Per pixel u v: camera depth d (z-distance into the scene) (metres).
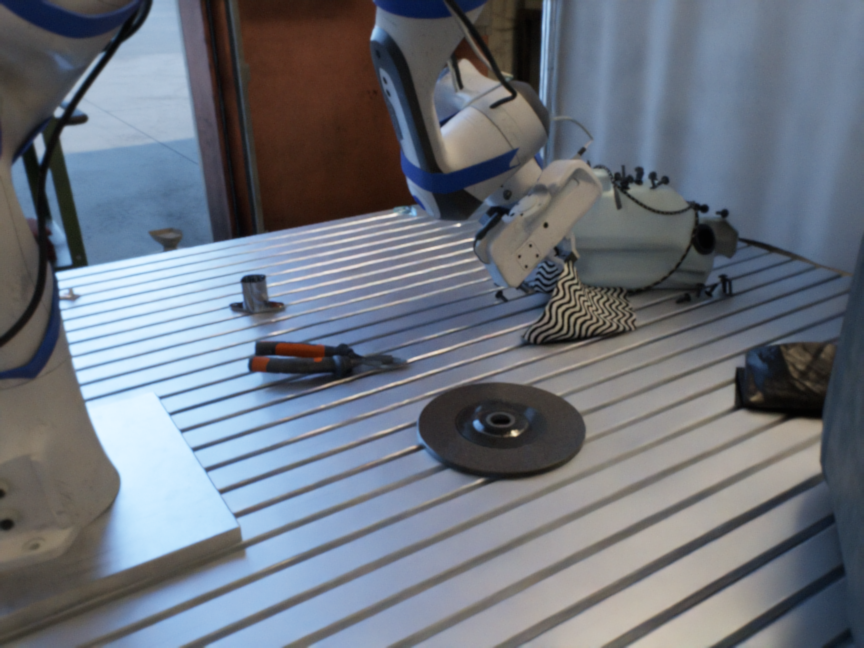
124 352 1.029
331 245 1.402
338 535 0.695
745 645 0.579
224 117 2.813
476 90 0.909
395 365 0.969
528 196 1.084
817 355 0.870
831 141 1.217
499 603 0.619
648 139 1.524
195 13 2.724
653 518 0.715
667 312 1.115
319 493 0.750
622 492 0.749
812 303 1.140
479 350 1.017
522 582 0.642
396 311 1.134
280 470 0.790
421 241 1.416
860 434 0.575
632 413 0.871
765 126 1.312
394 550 0.676
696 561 0.659
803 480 0.757
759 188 1.351
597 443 0.819
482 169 0.874
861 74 1.151
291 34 2.869
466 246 1.385
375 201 3.310
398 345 1.035
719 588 0.644
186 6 2.782
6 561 0.636
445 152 0.853
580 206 1.080
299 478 0.772
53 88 0.603
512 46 3.428
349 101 3.087
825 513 0.713
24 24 0.531
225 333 1.082
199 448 0.829
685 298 1.141
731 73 1.334
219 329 1.089
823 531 0.692
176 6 2.865
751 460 0.788
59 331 0.652
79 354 1.029
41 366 0.632
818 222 1.265
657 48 1.455
